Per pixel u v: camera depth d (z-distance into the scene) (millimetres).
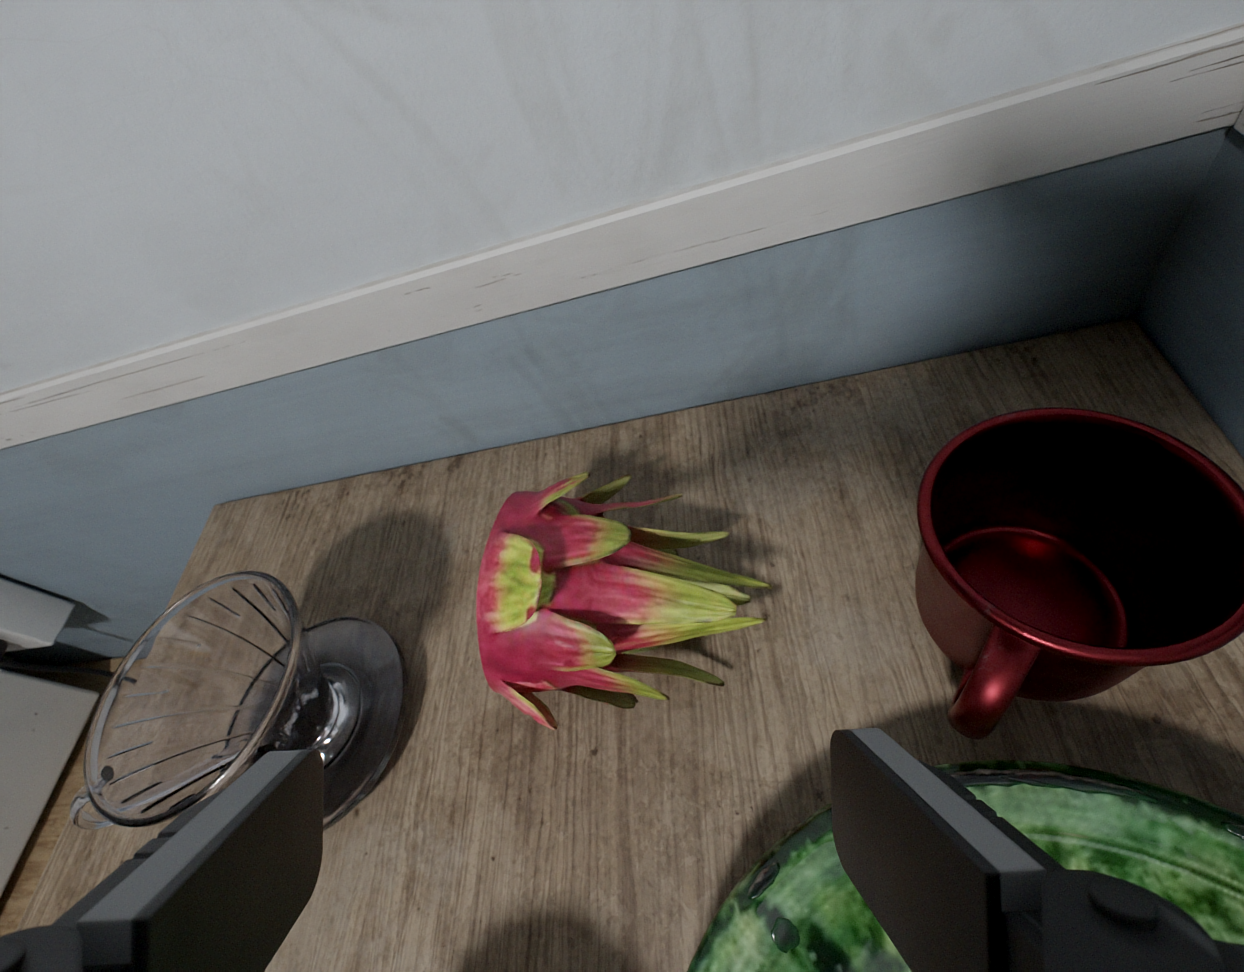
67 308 301
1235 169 231
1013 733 220
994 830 67
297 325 304
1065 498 232
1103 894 53
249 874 71
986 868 60
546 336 319
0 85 216
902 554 270
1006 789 182
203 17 199
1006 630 172
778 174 239
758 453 325
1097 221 263
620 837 240
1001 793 182
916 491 285
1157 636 202
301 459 413
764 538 295
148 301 298
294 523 410
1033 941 56
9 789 637
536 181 247
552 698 282
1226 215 240
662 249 267
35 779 660
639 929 221
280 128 229
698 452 338
